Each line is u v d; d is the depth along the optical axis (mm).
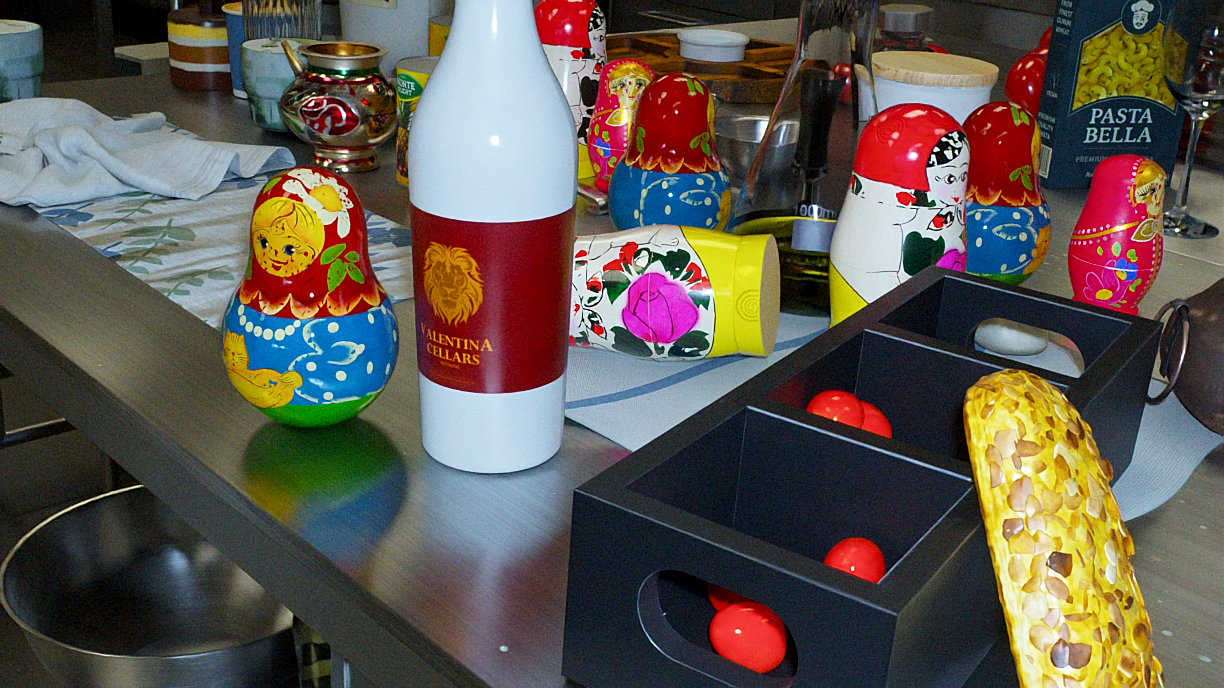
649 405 789
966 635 536
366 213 1106
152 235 1023
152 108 1404
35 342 845
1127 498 714
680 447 549
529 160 637
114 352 819
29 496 2275
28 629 1304
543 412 697
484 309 661
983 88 1135
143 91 1475
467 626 574
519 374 679
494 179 636
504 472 700
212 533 704
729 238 819
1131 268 942
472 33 633
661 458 539
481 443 691
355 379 702
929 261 821
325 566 618
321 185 688
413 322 892
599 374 827
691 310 802
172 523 1591
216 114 1396
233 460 699
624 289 811
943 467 549
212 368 805
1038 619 488
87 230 1025
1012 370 535
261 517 657
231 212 1087
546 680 542
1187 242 1167
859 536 576
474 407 683
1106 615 490
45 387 848
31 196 1058
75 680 1322
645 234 825
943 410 672
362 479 688
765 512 600
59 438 2475
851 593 458
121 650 1505
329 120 1176
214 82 1494
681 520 495
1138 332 706
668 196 985
